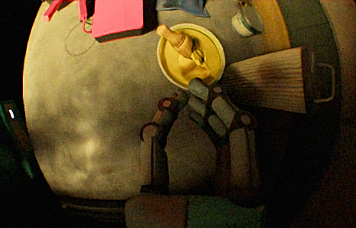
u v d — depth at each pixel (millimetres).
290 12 141
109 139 193
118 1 118
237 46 236
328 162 110
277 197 244
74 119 166
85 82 163
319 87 83
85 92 166
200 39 175
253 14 175
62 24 114
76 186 179
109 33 134
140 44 180
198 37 174
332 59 85
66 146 165
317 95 80
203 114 97
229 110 66
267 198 271
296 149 212
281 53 101
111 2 115
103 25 125
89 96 170
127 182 215
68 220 898
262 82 133
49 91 137
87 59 156
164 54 164
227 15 215
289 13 146
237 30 217
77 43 141
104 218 171
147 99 202
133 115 199
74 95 159
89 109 173
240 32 217
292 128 229
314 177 139
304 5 88
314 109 78
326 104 126
